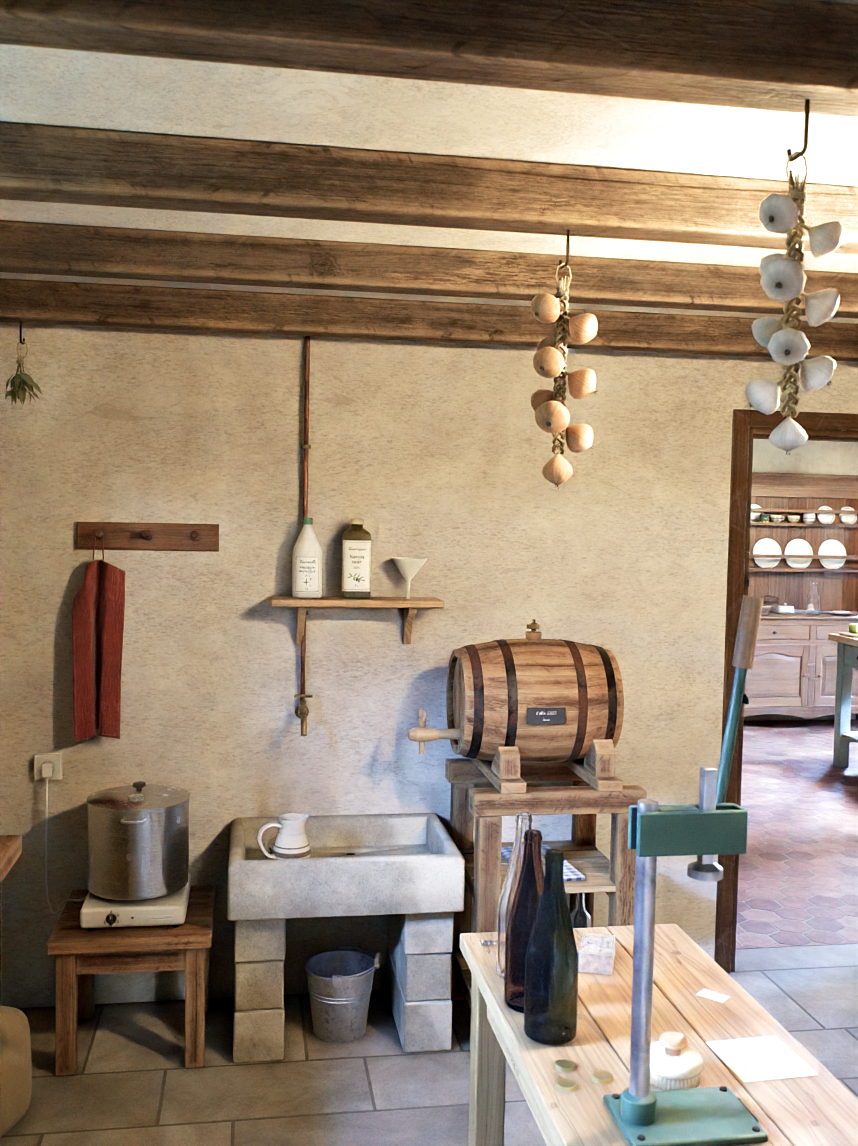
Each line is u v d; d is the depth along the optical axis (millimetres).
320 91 1676
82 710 3468
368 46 1267
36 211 2379
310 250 2562
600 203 1999
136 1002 3623
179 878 3294
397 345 3649
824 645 8662
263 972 3231
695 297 2722
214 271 2528
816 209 2067
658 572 3839
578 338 2046
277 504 3613
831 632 8665
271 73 1611
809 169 1995
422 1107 3013
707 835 1467
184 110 1766
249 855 3543
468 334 3283
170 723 3594
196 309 3152
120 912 3180
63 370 3481
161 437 3541
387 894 3224
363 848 3643
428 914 3307
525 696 3290
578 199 1991
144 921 3193
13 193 1879
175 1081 3123
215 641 3603
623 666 3837
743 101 1408
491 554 3739
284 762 3661
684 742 3888
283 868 3170
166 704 3588
